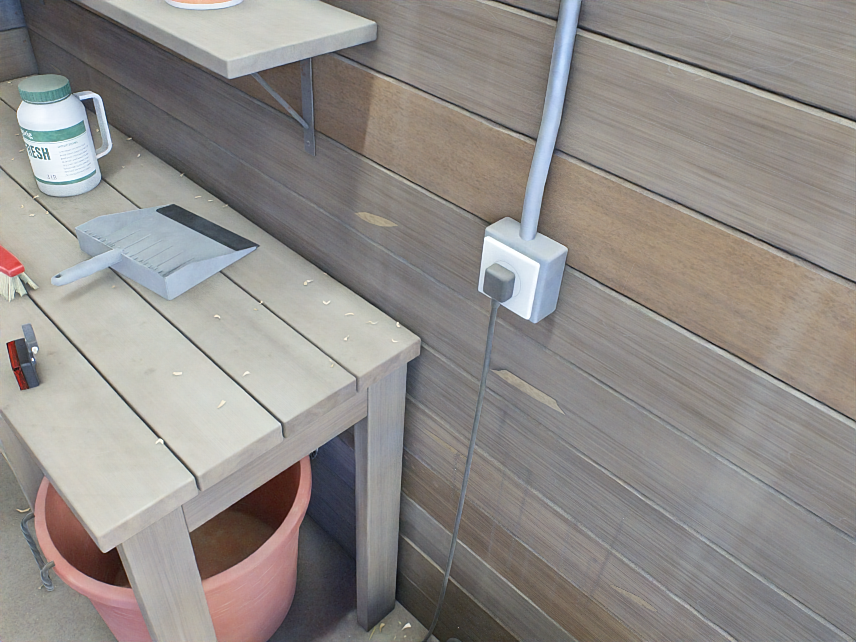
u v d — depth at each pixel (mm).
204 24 921
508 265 908
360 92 1054
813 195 664
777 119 658
